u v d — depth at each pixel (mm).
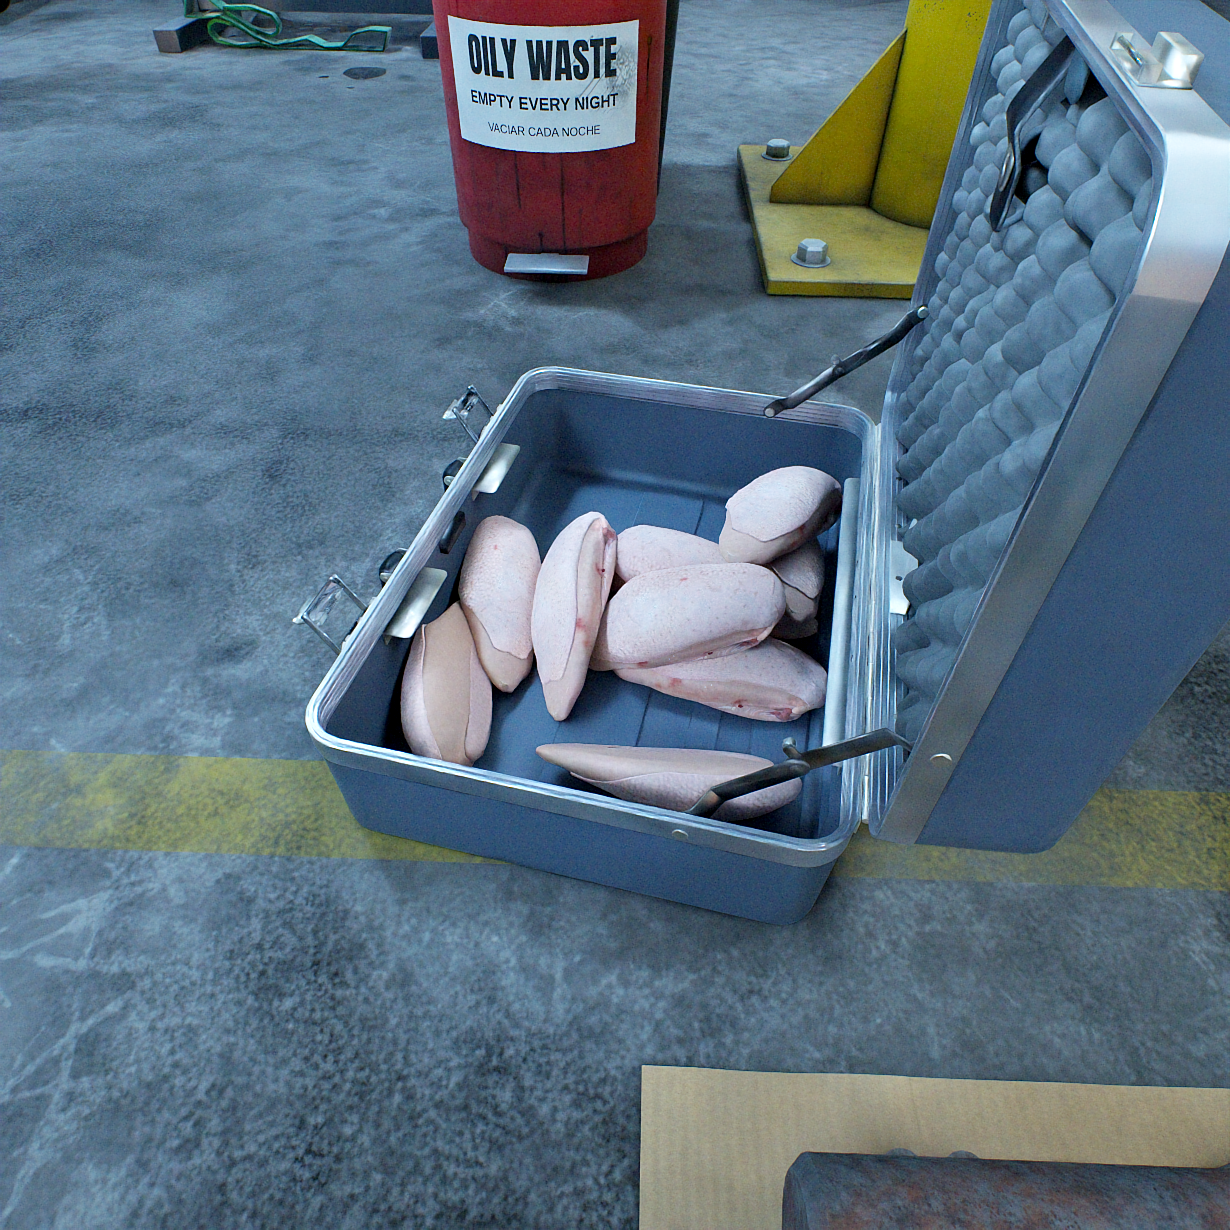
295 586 717
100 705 624
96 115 1697
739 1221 402
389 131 1649
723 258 1229
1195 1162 422
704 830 435
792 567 632
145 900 515
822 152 1275
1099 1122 435
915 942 503
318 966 488
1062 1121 435
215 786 574
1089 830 559
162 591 710
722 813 517
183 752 594
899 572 559
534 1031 464
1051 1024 471
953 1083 447
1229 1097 444
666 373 986
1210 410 228
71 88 1840
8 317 1063
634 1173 418
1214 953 501
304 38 2116
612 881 510
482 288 1144
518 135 1024
